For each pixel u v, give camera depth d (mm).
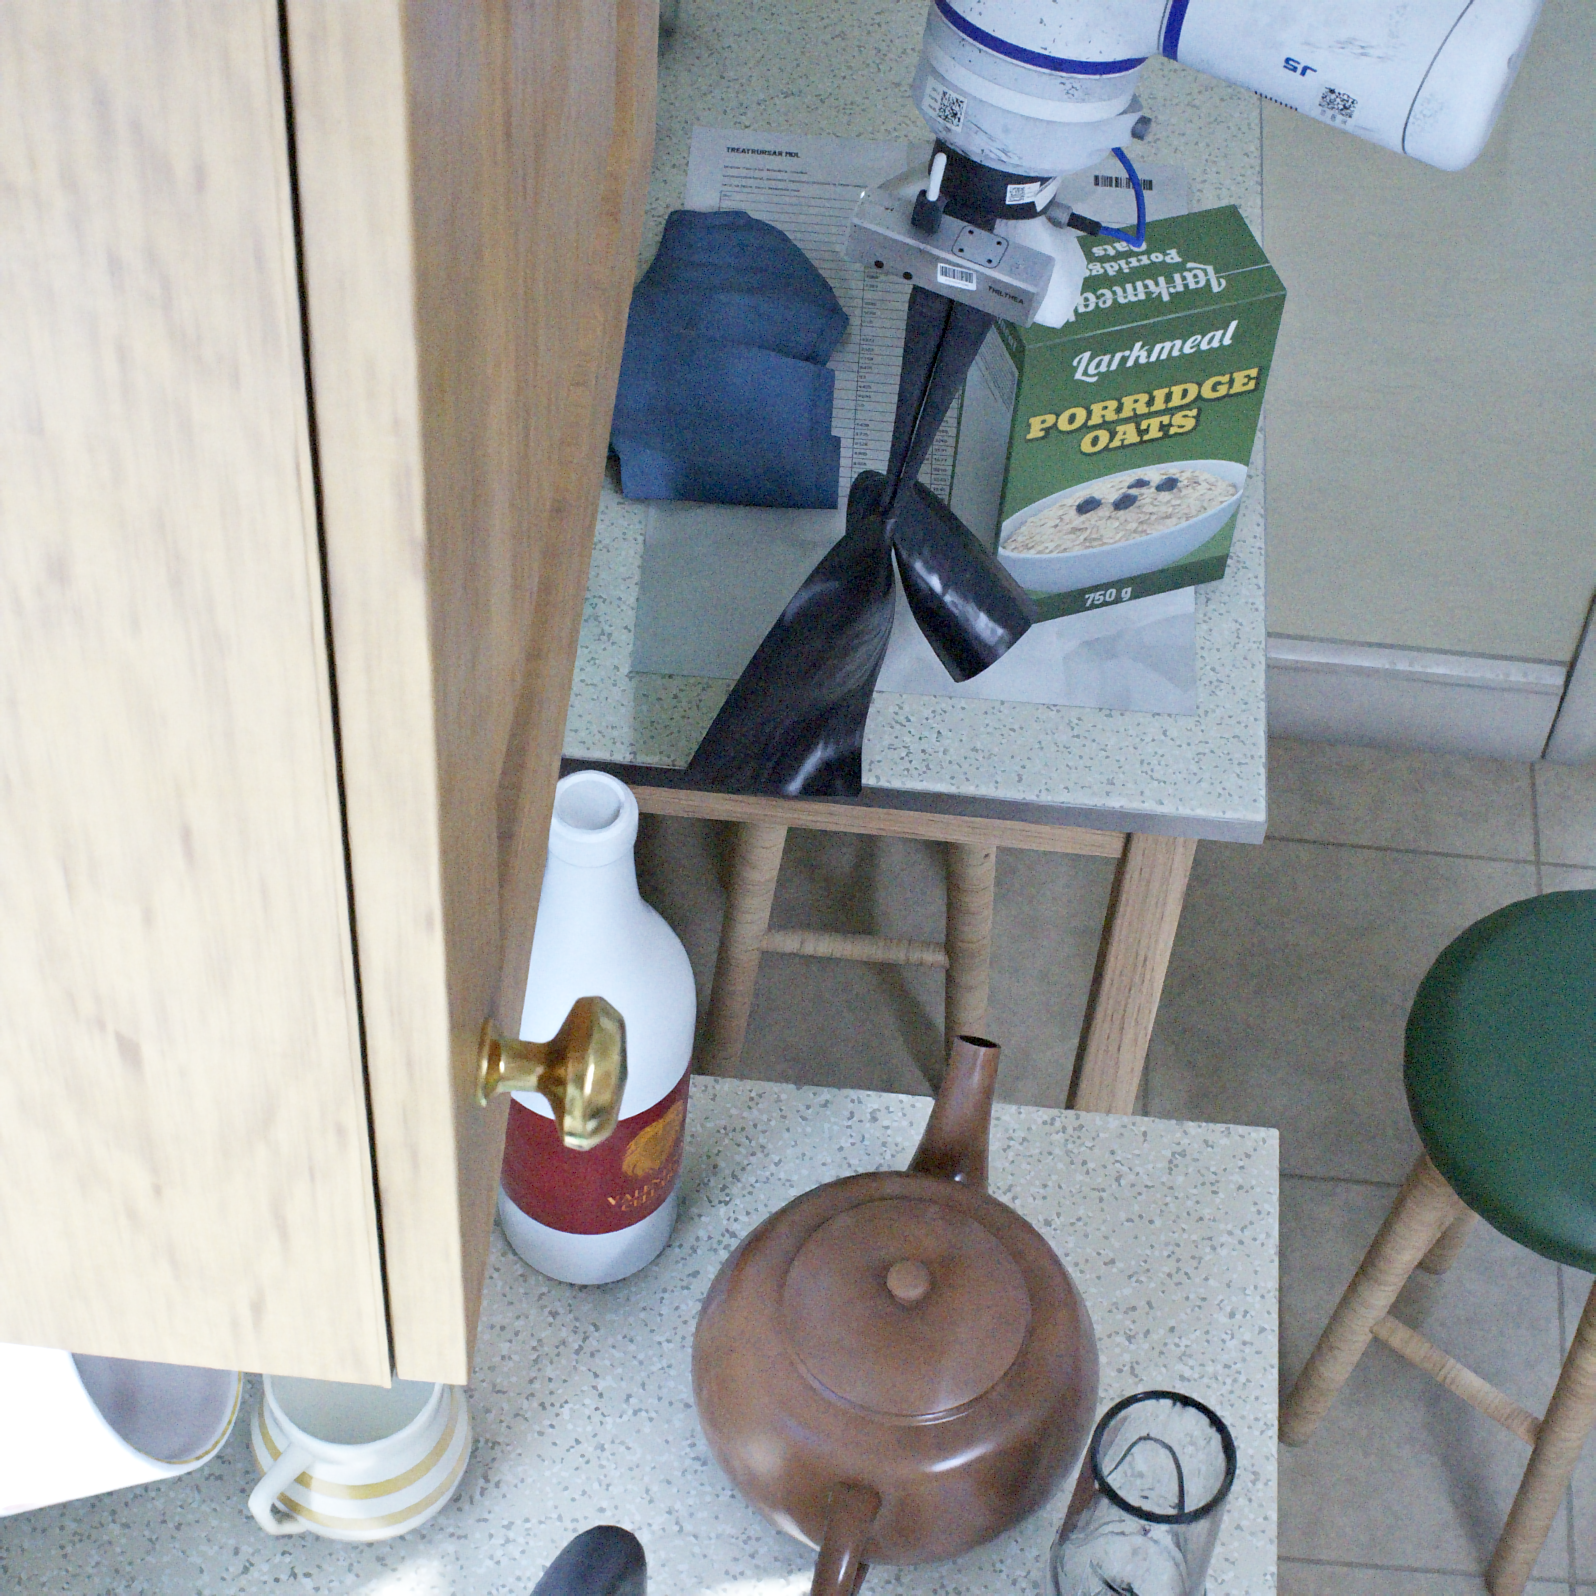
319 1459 1315
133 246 537
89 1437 906
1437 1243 2479
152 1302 808
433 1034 710
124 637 614
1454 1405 2456
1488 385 2495
